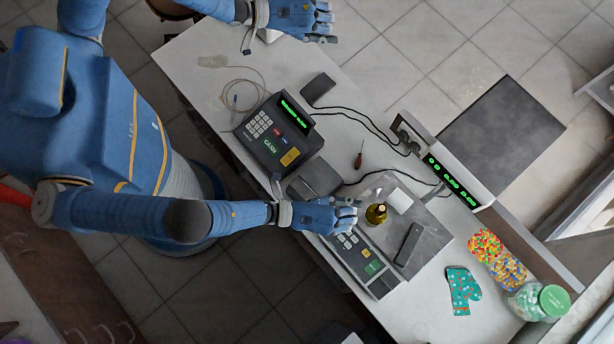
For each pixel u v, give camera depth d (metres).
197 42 1.956
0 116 1.123
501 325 1.636
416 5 3.128
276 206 1.372
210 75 1.909
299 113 1.668
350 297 2.048
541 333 1.552
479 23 3.099
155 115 1.688
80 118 1.193
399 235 1.592
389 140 1.837
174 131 2.783
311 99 1.873
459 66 2.990
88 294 2.100
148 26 3.007
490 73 2.981
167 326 2.435
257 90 1.894
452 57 3.009
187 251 2.442
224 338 2.426
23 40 1.004
